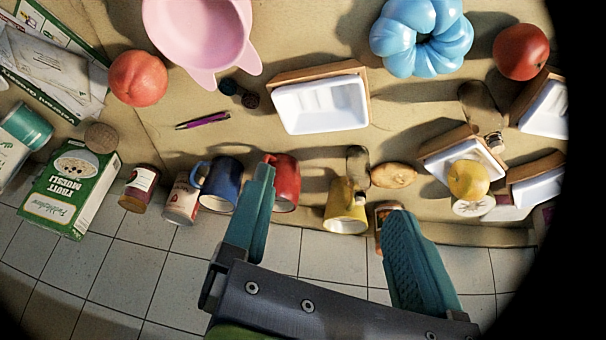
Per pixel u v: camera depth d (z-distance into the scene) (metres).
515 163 0.421
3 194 0.748
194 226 0.668
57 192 0.558
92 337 0.503
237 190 0.542
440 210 0.576
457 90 0.344
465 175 0.369
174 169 0.663
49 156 0.775
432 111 0.380
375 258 0.590
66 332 0.506
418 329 0.077
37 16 0.381
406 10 0.253
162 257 0.620
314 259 0.600
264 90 0.414
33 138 0.566
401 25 0.267
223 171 0.543
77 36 0.398
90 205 0.577
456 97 0.353
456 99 0.355
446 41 0.272
